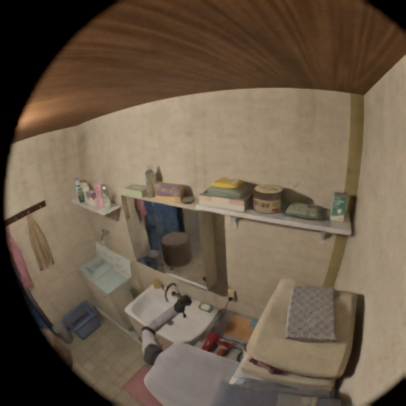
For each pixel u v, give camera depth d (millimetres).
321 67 494
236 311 1614
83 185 1766
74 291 1932
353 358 346
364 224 683
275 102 976
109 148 1593
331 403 215
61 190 1757
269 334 393
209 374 690
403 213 317
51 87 331
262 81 794
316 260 1179
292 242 1202
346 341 343
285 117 985
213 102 1100
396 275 291
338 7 163
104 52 274
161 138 1323
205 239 1304
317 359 329
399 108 336
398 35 175
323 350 338
